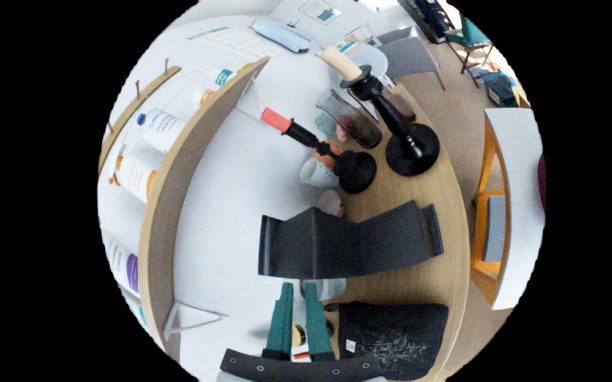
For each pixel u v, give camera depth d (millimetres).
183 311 125
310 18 1255
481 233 397
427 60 703
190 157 197
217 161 333
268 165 447
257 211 382
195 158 237
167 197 128
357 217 399
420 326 118
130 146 97
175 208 178
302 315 345
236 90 273
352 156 396
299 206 482
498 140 122
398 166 345
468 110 691
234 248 305
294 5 900
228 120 378
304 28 1491
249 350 177
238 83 243
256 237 357
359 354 147
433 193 258
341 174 405
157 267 81
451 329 86
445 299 142
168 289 105
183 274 179
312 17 1224
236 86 246
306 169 493
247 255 322
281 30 703
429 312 126
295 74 723
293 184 492
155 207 89
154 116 109
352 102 1160
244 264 307
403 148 323
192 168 241
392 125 260
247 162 399
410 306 161
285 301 104
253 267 320
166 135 143
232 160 367
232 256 294
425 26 681
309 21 1327
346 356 162
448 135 888
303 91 708
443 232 212
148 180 113
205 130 222
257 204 388
